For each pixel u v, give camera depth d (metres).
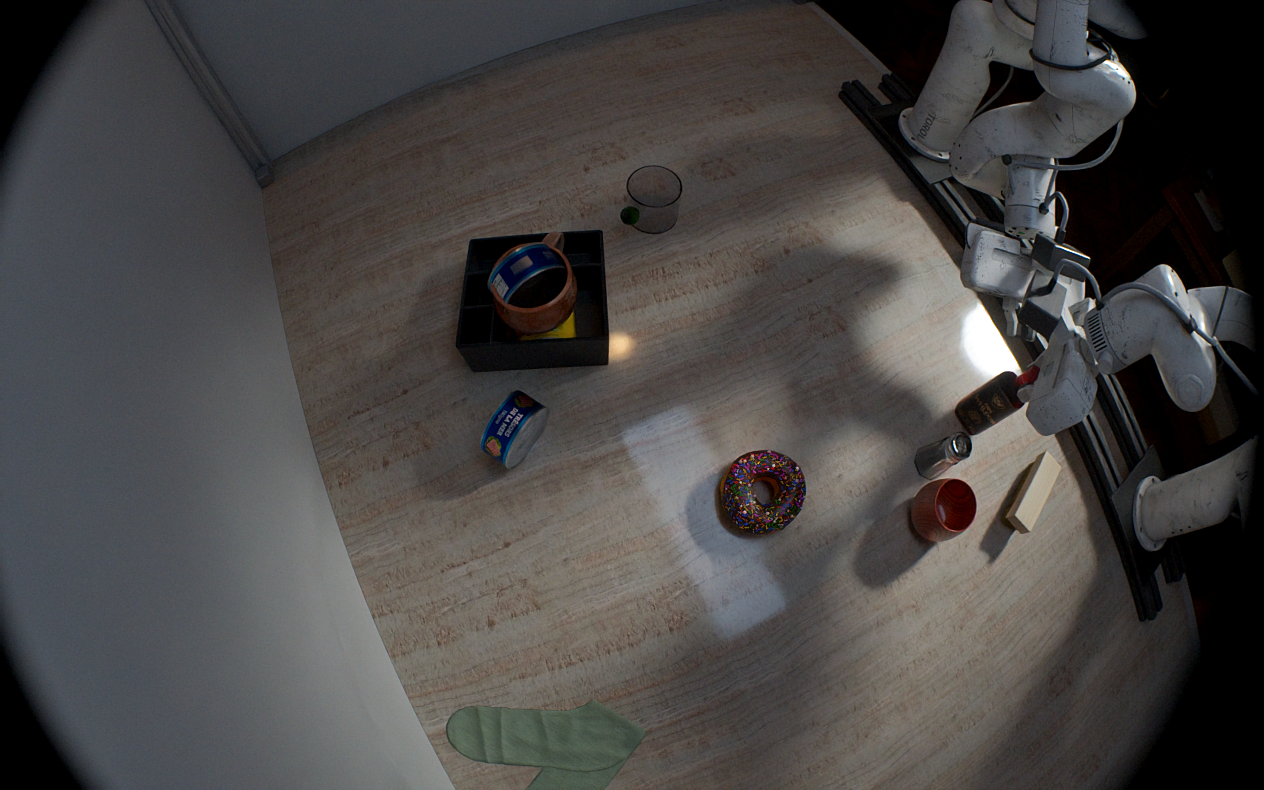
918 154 0.836
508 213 0.851
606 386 0.761
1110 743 0.545
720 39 0.987
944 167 0.828
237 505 0.471
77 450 0.263
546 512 0.711
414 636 0.662
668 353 0.774
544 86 0.943
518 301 0.648
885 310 0.791
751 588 0.676
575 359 0.744
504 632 0.664
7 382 0.203
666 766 0.606
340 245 0.844
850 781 0.585
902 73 2.079
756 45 0.983
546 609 0.673
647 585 0.681
